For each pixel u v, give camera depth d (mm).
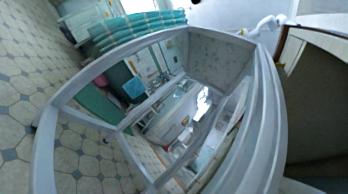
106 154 292
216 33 279
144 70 1849
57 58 257
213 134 2101
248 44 213
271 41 652
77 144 183
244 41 218
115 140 460
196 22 1373
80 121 190
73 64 455
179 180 648
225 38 267
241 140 61
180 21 1057
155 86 2078
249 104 89
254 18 640
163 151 1258
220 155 499
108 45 586
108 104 783
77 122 181
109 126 337
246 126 68
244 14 703
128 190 208
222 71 426
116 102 1076
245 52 263
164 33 280
